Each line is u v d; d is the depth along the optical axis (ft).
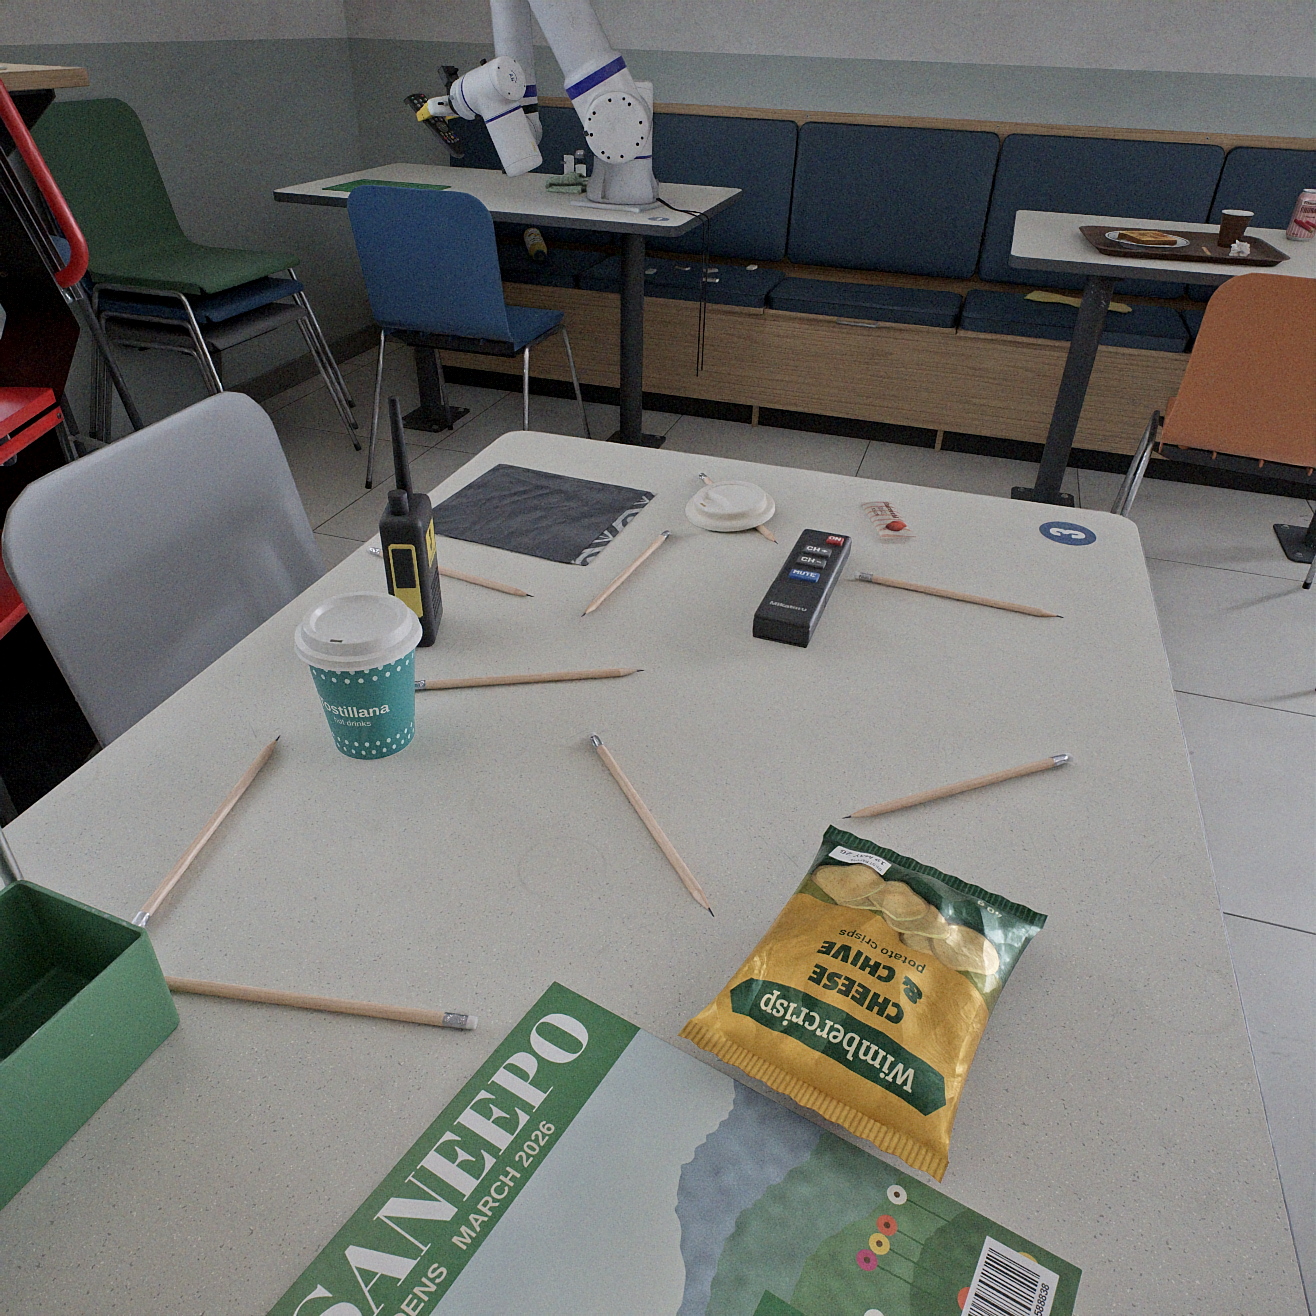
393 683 2.206
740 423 11.261
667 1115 1.567
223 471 3.687
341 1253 1.382
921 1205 1.459
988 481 10.031
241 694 2.512
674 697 2.550
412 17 11.363
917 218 10.615
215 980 1.780
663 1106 1.580
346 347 12.772
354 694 2.177
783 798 2.232
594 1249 1.395
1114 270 7.307
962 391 10.213
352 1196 1.464
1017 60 9.812
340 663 2.107
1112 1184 1.509
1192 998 1.802
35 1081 1.432
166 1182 1.475
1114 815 2.213
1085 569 3.207
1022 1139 1.566
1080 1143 1.563
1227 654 7.381
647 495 3.596
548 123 11.334
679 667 2.667
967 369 10.086
